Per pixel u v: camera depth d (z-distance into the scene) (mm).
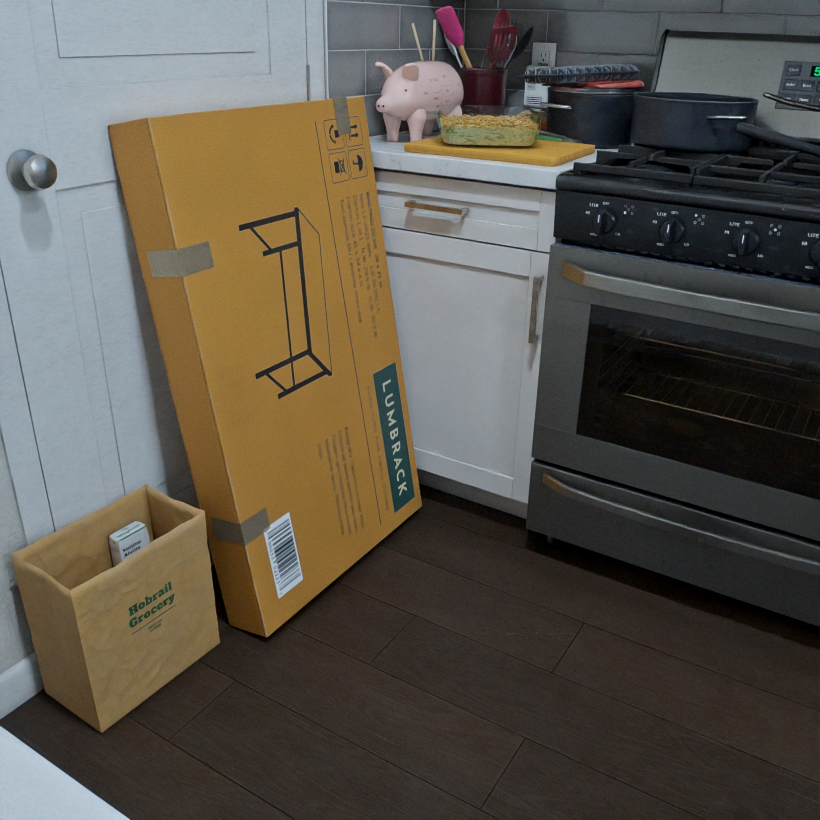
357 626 1732
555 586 1870
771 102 1839
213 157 1442
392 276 1964
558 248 1638
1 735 316
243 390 1553
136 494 1603
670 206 1499
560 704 1540
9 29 1189
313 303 1705
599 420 2009
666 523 1685
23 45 1214
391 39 2006
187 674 1592
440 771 1394
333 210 1735
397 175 1848
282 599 1697
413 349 2010
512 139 1770
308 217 1670
